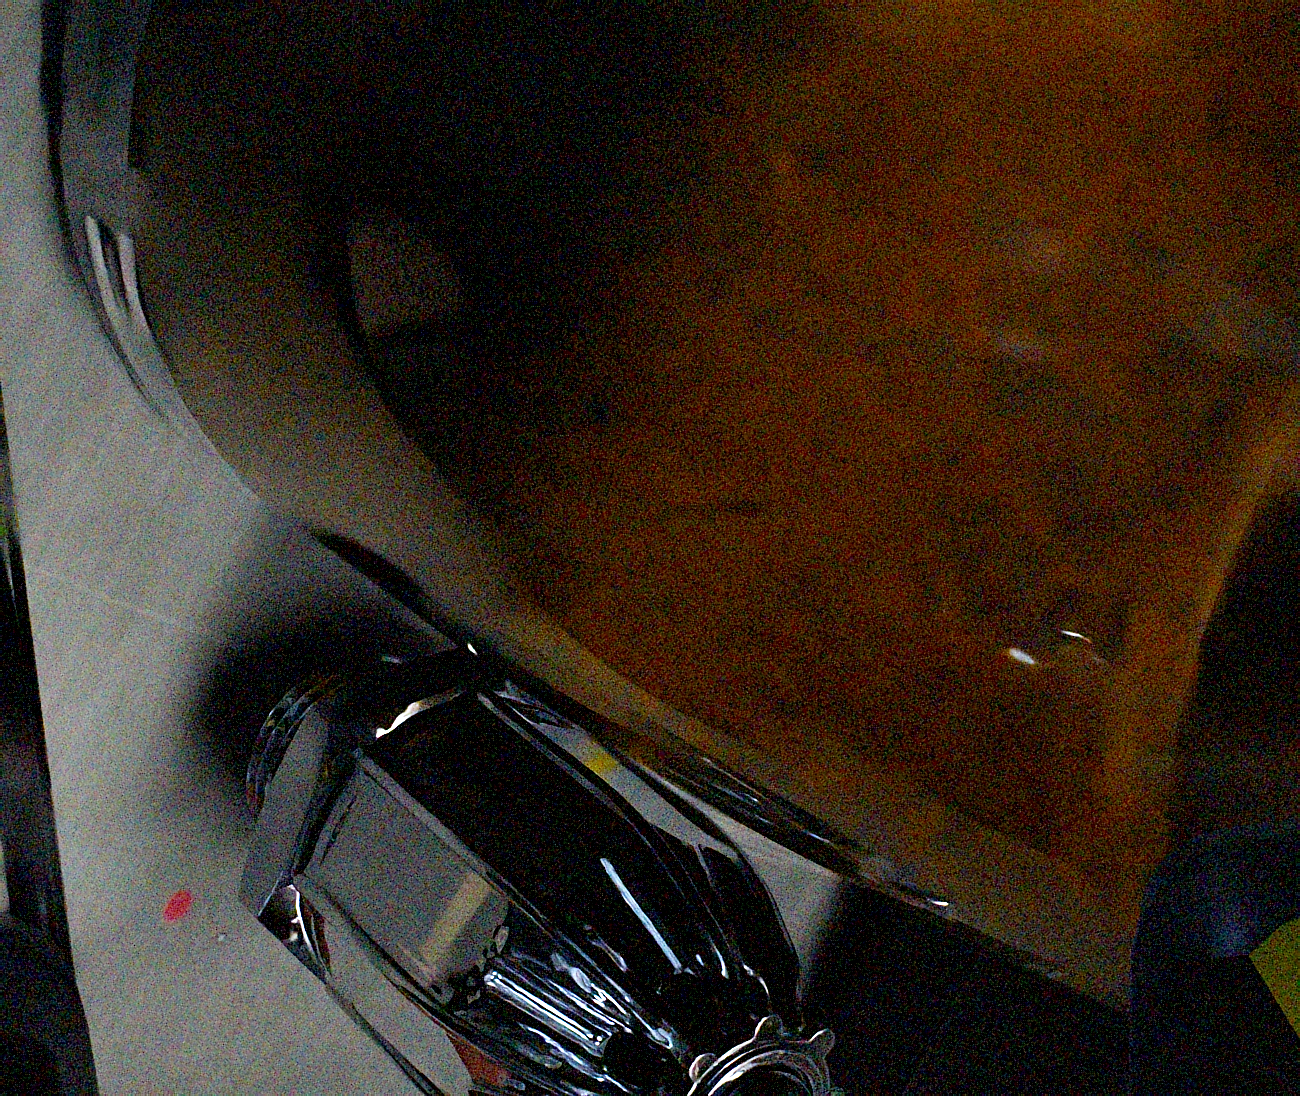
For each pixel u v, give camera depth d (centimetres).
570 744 23.2
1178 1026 9.1
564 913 21.1
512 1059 21.0
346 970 23.0
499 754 22.7
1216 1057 8.8
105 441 23.0
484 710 23.3
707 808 28.2
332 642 25.0
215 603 24.2
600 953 20.9
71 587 23.3
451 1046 21.5
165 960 25.3
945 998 28.8
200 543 23.9
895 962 29.4
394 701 23.3
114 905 24.8
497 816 22.1
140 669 24.0
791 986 21.3
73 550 23.2
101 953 24.9
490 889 21.5
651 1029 20.6
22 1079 9.0
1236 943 9.2
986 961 28.1
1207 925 9.2
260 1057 26.3
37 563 23.1
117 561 23.5
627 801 21.9
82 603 23.5
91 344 22.6
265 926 23.4
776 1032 20.6
